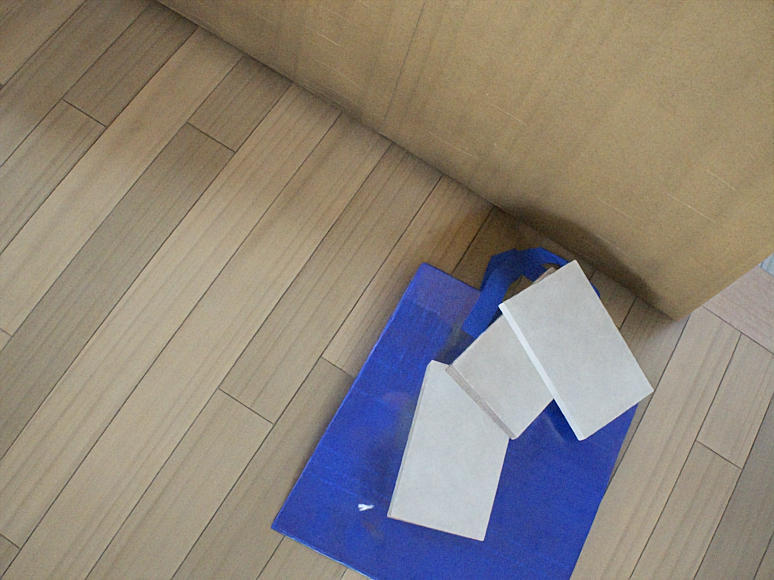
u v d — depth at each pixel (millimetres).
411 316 1042
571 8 801
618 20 782
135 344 1005
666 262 1037
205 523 949
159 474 959
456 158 1101
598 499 1013
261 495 971
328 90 1128
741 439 1093
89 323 1004
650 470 1057
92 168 1072
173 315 1025
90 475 945
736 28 714
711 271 1002
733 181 865
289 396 1016
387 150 1151
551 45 855
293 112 1146
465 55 936
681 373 1111
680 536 1034
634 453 1062
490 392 985
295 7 1022
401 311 1042
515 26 860
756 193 860
